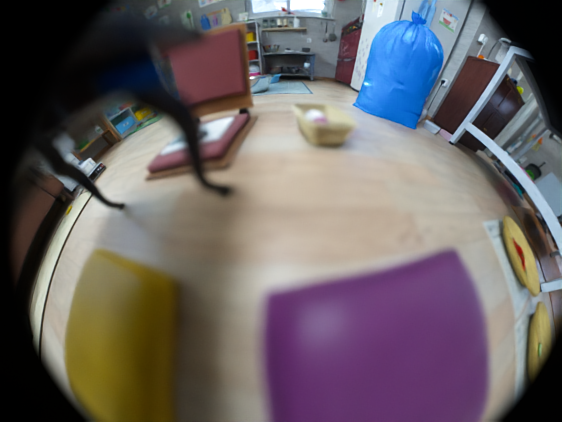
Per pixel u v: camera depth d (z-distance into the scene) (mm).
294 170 328
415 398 59
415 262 192
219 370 123
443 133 673
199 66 283
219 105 443
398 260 214
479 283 161
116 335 82
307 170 328
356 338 116
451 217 264
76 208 287
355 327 125
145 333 103
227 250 226
